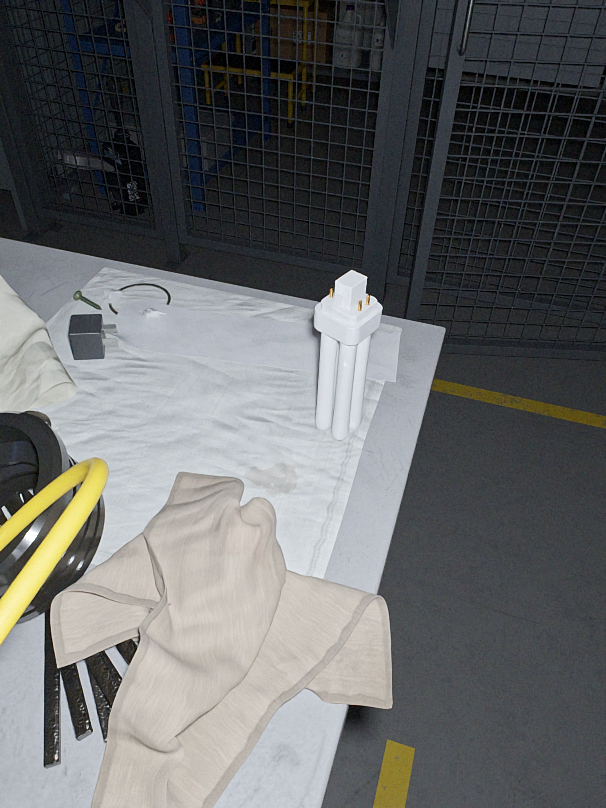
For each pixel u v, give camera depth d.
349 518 0.429
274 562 0.385
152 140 1.956
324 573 0.397
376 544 0.415
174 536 0.388
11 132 2.093
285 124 3.216
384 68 1.634
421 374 0.538
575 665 1.237
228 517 0.373
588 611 1.321
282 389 0.518
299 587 0.381
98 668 0.329
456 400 1.774
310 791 0.311
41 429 0.355
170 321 0.578
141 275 0.634
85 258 0.656
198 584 0.361
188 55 2.138
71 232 2.381
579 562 1.406
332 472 0.457
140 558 0.377
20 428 0.360
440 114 1.380
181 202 2.081
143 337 0.562
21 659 0.354
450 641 1.266
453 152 3.019
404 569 1.381
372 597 0.369
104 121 2.674
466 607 1.320
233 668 0.337
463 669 1.225
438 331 0.583
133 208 2.440
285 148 2.999
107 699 0.332
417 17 1.530
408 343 0.569
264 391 0.516
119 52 2.206
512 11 1.483
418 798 1.065
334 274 2.222
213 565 0.365
